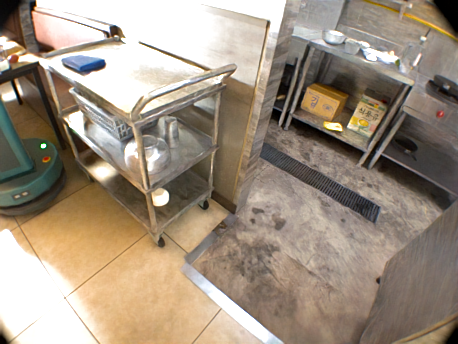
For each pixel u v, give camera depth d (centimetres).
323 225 158.2
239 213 157.1
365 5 191.8
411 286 86.3
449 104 143.1
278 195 173.0
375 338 86.6
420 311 70.0
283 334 108.3
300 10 225.3
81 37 148.8
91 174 136.5
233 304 116.0
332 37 172.1
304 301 120.8
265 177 185.1
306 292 124.4
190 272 125.1
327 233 153.9
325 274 133.0
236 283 124.0
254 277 127.5
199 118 129.9
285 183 182.9
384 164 218.5
